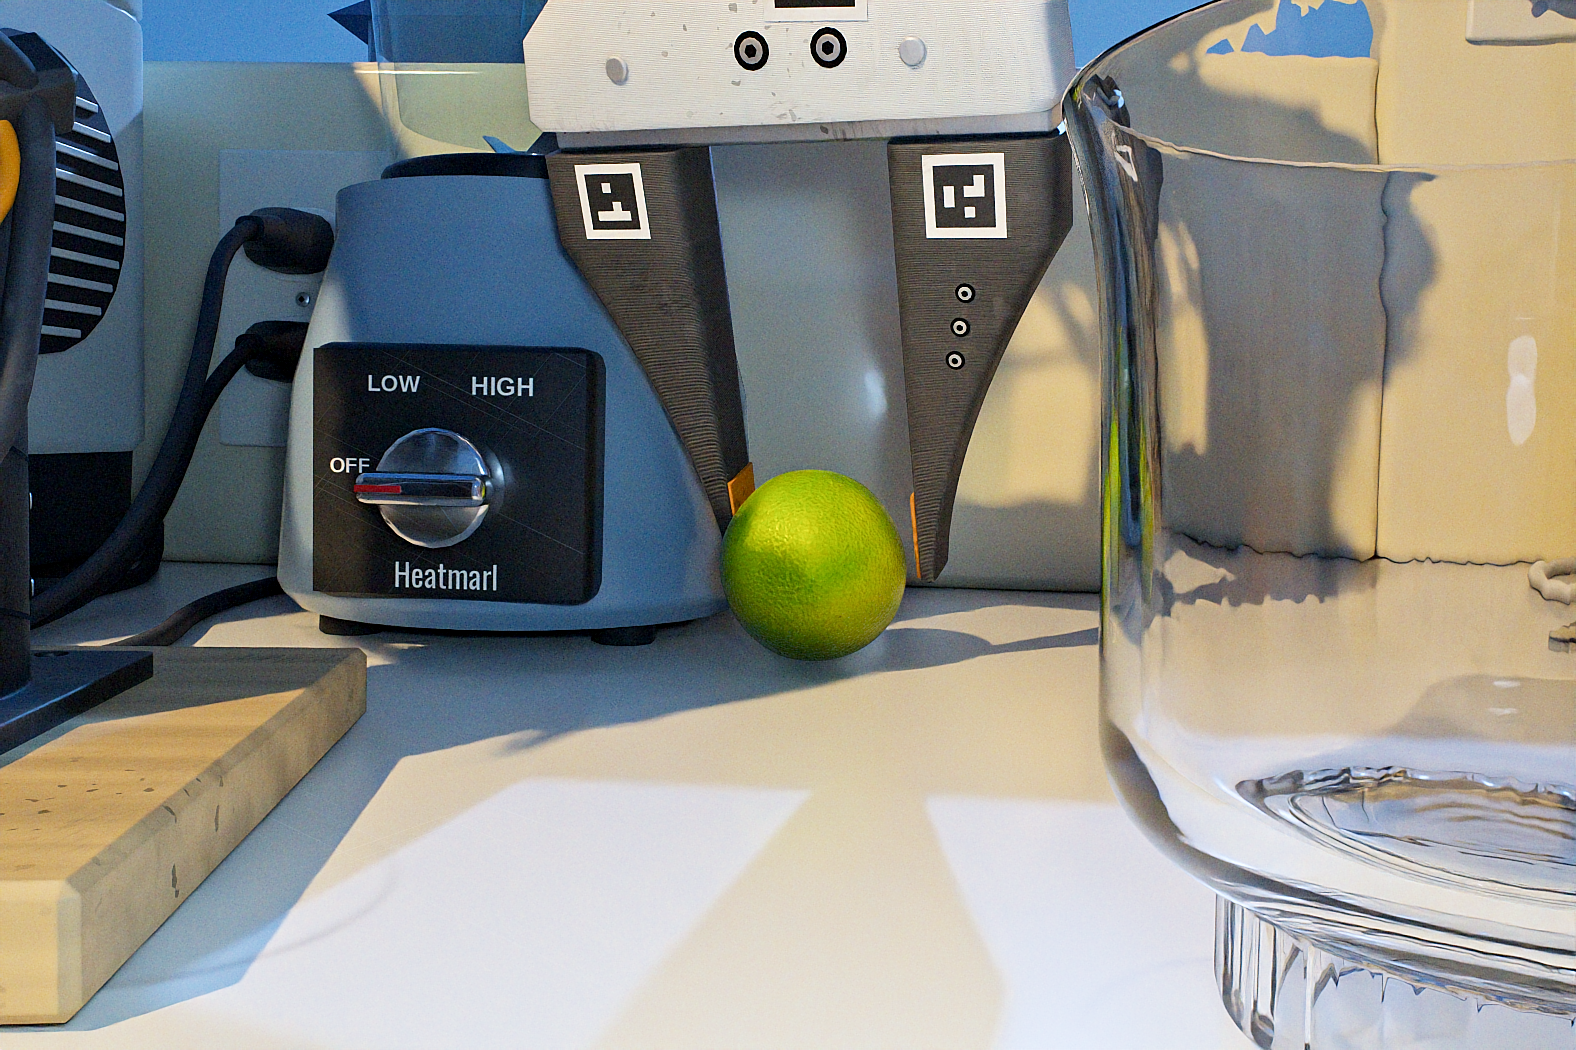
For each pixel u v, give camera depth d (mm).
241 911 163
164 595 439
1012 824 207
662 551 358
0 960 127
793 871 183
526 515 334
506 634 378
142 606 413
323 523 338
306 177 516
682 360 334
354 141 518
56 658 221
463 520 323
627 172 315
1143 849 196
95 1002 137
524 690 300
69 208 437
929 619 430
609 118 308
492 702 287
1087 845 198
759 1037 133
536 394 332
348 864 181
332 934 156
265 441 524
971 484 509
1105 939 161
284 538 374
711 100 296
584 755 243
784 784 227
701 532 370
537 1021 135
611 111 307
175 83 521
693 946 155
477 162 361
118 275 466
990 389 507
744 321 512
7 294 182
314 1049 128
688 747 251
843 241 507
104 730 189
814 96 286
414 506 323
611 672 325
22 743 180
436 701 286
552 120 314
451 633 377
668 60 295
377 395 335
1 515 188
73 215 439
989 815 212
